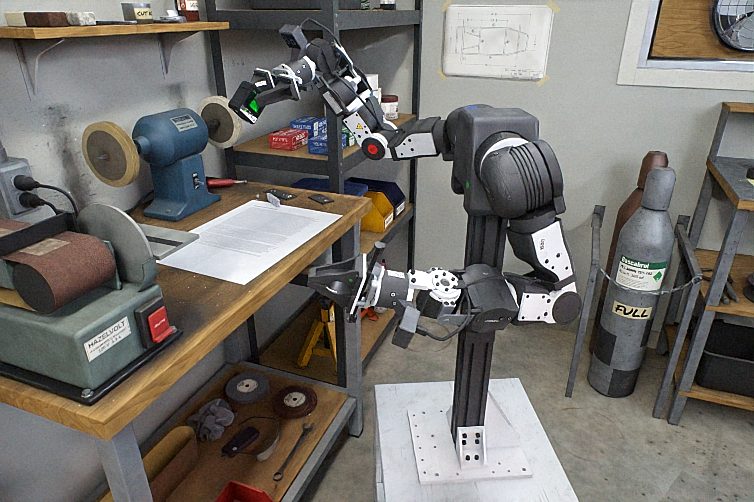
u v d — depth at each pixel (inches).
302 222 52.19
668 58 82.13
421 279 29.23
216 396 69.58
